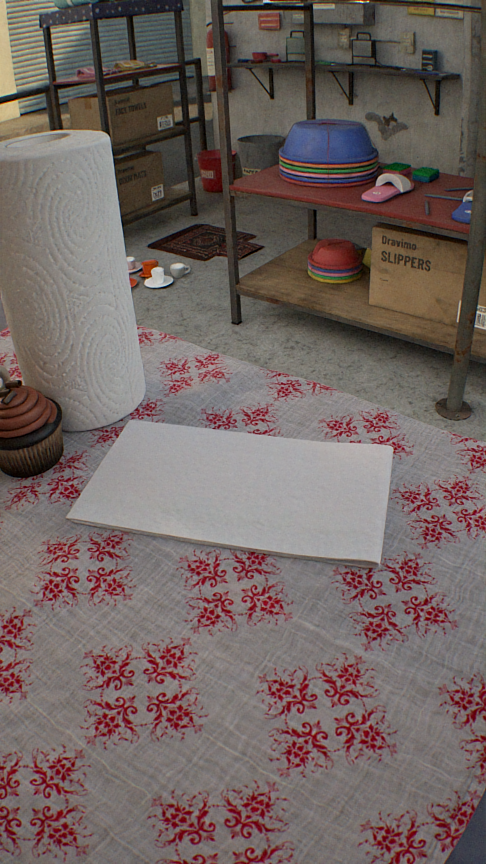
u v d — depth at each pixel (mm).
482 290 1787
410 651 329
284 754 284
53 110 2824
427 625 343
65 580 375
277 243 2998
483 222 1464
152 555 397
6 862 232
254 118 3680
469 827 242
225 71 1797
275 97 3518
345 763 278
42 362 471
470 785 260
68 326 453
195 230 3175
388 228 1870
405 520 413
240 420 514
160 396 548
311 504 424
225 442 485
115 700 312
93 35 2439
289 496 432
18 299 442
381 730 291
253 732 295
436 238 1793
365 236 3047
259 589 372
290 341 2190
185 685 320
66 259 425
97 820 256
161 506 429
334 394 536
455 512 416
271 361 2084
